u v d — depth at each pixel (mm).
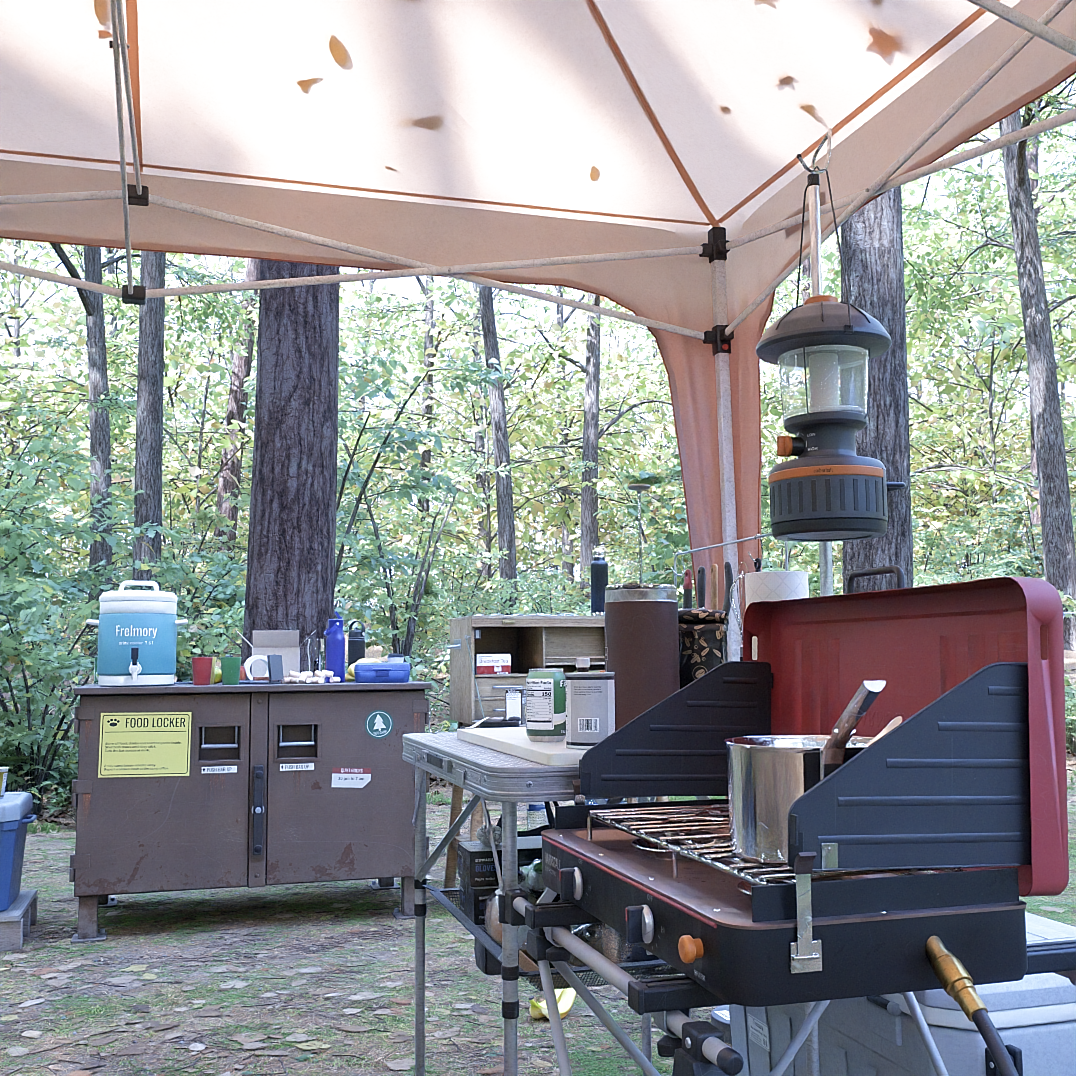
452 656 4810
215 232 2848
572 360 31463
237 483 31480
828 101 2513
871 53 2319
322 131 2708
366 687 4329
